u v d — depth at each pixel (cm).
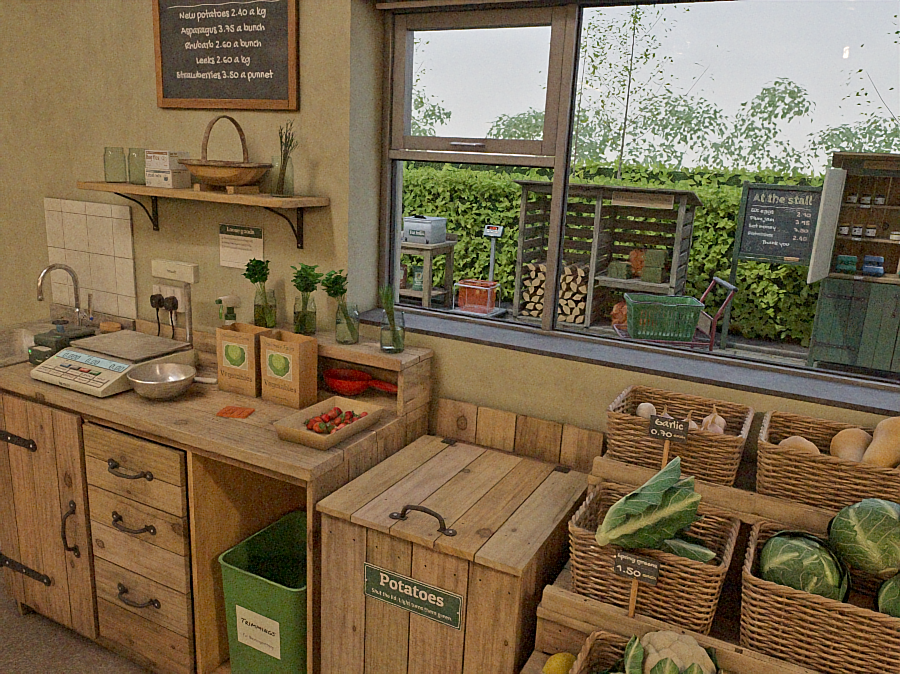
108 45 259.3
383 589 167.0
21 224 303.9
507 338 215.0
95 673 225.9
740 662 130.8
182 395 216.3
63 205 286.9
